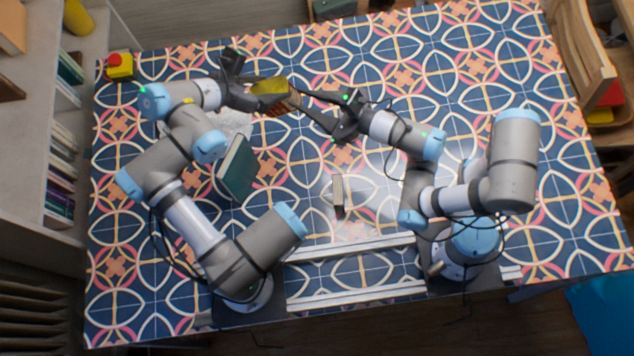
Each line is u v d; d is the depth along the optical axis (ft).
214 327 3.699
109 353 6.310
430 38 4.620
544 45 4.487
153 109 2.545
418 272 3.836
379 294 3.703
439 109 4.340
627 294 5.068
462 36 4.598
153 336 3.830
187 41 7.259
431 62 4.523
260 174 4.257
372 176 4.162
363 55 4.614
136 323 3.878
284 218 2.506
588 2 7.555
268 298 3.698
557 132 4.165
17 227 3.770
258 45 4.759
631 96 5.869
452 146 4.200
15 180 4.134
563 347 6.287
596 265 3.742
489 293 6.607
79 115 5.407
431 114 4.329
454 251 3.260
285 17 7.024
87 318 3.926
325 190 4.152
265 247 2.476
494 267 3.685
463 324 6.491
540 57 4.445
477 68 4.459
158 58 4.804
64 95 5.138
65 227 4.908
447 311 6.568
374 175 4.164
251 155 3.960
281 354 6.548
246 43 4.780
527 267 3.780
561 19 5.018
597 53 4.311
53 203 4.644
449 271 3.569
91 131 5.318
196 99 2.714
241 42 4.789
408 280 3.820
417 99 4.395
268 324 6.704
